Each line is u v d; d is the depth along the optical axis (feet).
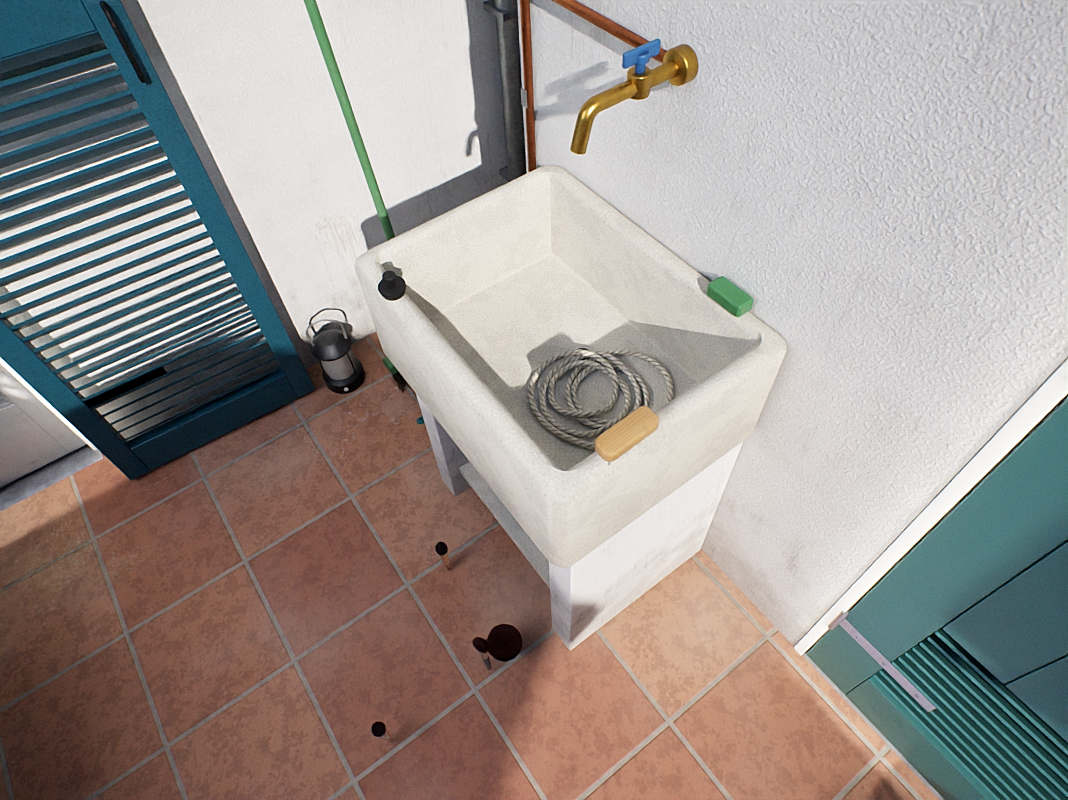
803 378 3.397
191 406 6.205
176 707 4.919
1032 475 2.604
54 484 6.094
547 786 4.512
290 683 4.980
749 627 5.060
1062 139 1.956
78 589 5.492
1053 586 2.785
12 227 4.381
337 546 5.606
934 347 2.669
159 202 4.505
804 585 4.404
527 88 4.028
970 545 3.048
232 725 4.829
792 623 4.803
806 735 4.617
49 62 3.938
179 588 5.456
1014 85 1.987
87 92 3.925
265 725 4.819
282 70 4.747
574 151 2.911
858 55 2.327
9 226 4.175
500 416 3.109
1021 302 2.294
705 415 3.184
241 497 5.924
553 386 3.958
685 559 5.330
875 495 3.395
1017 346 2.384
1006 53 1.962
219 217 4.793
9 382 5.466
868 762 4.505
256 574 5.495
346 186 5.665
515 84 5.702
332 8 4.676
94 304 5.038
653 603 5.201
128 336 5.372
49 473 6.147
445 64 5.474
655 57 3.031
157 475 6.099
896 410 2.997
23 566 5.635
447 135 5.937
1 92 3.684
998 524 2.858
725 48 2.772
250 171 5.086
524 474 3.016
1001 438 2.611
